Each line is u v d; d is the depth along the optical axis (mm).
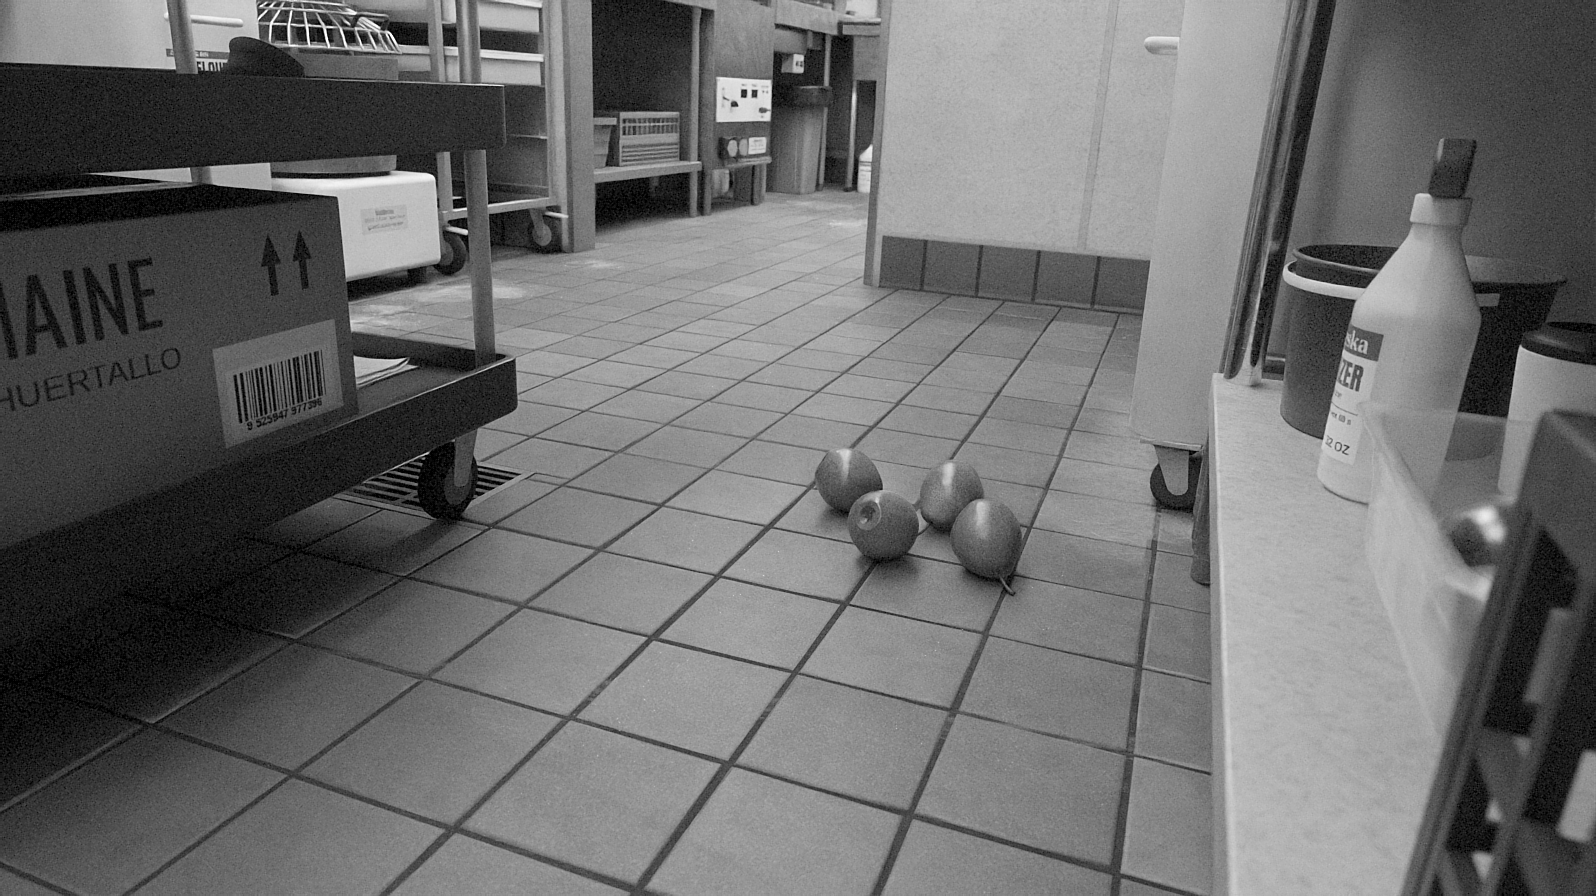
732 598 1147
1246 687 543
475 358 1295
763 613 1117
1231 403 1070
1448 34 1158
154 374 888
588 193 3413
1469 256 1013
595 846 763
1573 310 1195
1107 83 2673
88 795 791
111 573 808
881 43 2844
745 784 839
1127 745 915
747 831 786
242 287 963
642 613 1102
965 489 1313
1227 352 1256
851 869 752
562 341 2237
